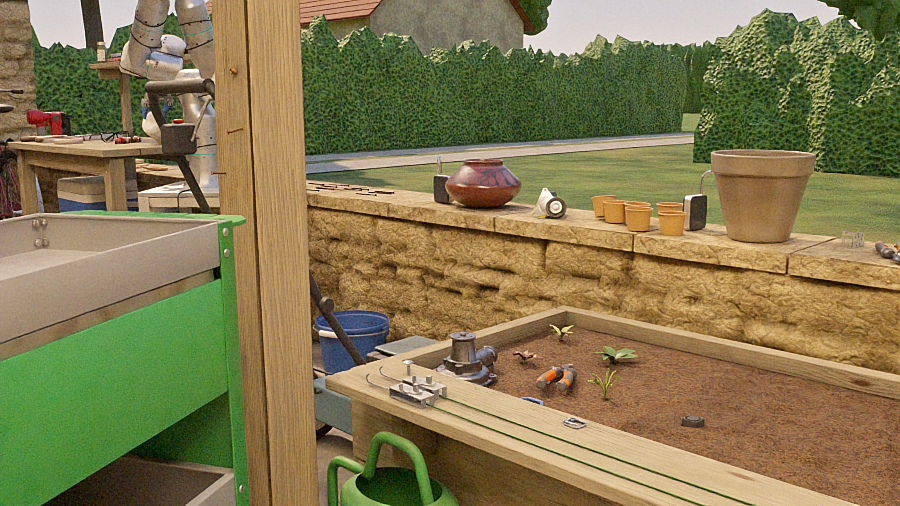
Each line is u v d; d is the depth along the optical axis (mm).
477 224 2524
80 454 898
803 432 1454
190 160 2952
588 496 1304
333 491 1606
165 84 1730
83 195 3601
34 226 1248
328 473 1599
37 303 831
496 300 2531
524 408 1410
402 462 1487
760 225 1964
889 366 1743
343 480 2079
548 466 1201
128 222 1216
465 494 1511
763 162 1899
